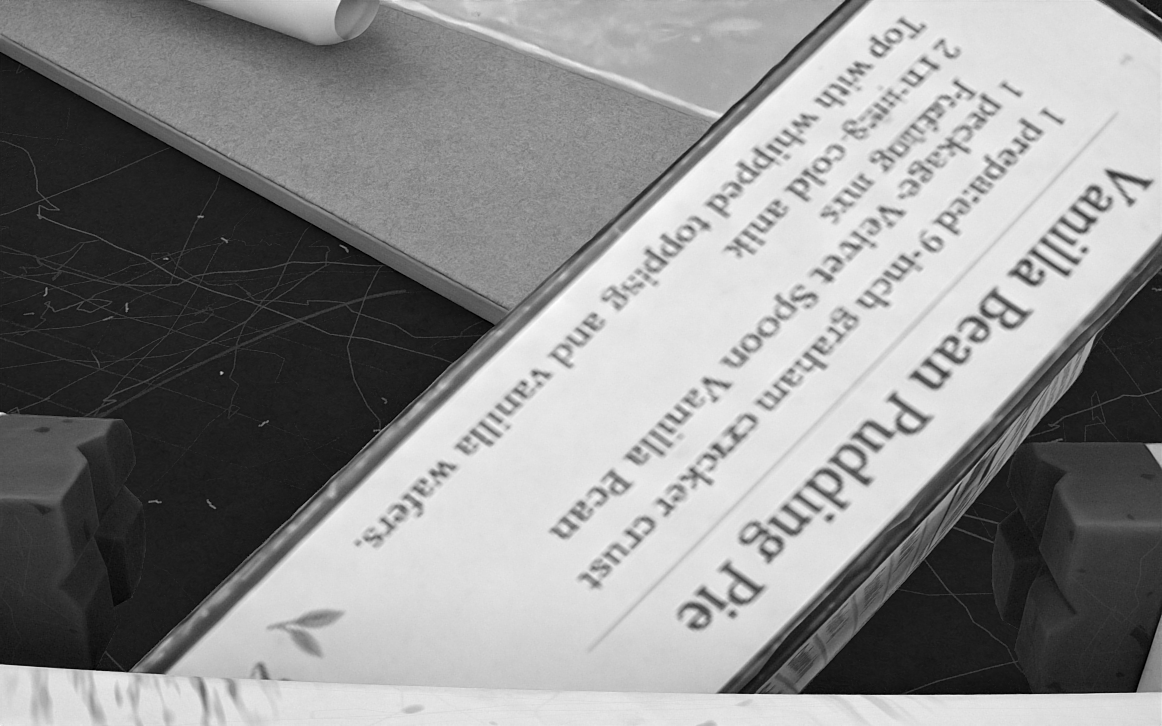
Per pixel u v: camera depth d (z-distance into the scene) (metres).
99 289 0.356
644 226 0.109
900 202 0.108
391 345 0.344
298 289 0.354
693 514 0.104
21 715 0.067
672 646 0.102
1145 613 0.108
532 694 0.072
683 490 0.105
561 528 0.105
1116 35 0.110
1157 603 0.108
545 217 0.345
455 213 0.347
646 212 0.110
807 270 0.107
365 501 0.106
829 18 0.113
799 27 0.377
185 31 0.386
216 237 0.363
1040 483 0.115
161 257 0.361
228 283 0.355
